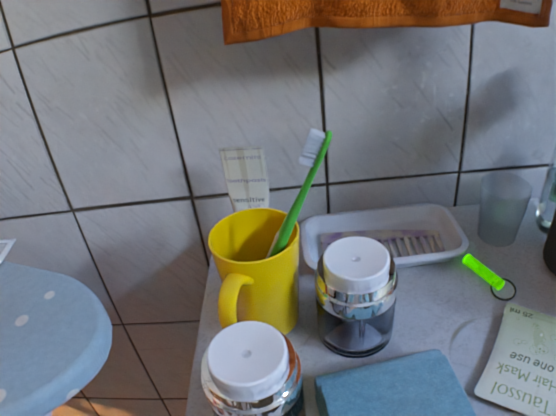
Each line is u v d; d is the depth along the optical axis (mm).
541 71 397
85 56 397
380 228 468
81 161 465
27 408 272
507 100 418
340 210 500
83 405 763
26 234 525
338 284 306
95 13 374
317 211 501
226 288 300
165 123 440
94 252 540
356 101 425
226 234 359
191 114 434
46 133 445
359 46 393
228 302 297
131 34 386
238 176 421
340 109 430
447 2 290
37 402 276
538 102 417
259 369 245
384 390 286
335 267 311
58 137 448
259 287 319
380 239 446
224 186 483
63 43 388
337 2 299
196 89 419
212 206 498
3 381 286
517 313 338
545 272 380
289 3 303
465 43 387
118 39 389
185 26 383
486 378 293
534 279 375
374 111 431
